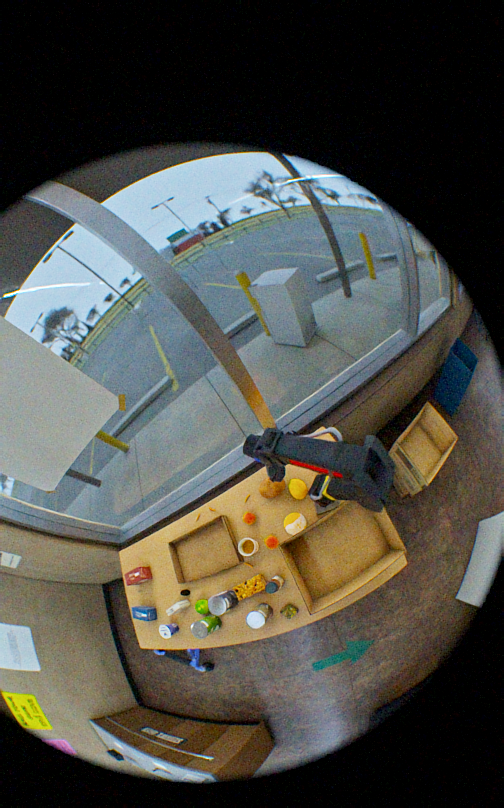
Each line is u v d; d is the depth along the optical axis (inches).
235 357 17.50
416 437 28.63
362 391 26.16
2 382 11.71
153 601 31.69
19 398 14.04
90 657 50.38
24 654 26.65
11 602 39.63
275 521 25.75
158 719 29.29
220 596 21.84
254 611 18.81
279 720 18.64
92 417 19.87
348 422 30.67
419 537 26.46
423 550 24.00
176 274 10.05
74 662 42.33
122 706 35.62
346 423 30.69
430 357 20.56
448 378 18.74
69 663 40.07
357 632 26.90
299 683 26.76
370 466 9.38
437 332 12.64
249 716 24.83
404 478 28.07
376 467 9.33
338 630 30.88
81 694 29.42
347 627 29.72
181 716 32.94
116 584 85.60
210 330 14.68
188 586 29.22
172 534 35.32
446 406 24.67
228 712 29.17
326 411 29.02
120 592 81.95
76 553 40.48
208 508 33.03
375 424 36.60
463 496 16.74
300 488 23.29
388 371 23.05
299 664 31.18
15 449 18.07
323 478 18.13
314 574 19.45
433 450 24.17
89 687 35.69
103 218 4.37
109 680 45.94
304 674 28.10
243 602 23.33
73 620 59.33
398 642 15.31
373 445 8.33
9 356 10.43
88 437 21.72
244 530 27.93
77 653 47.37
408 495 32.94
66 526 36.10
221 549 28.48
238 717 26.02
